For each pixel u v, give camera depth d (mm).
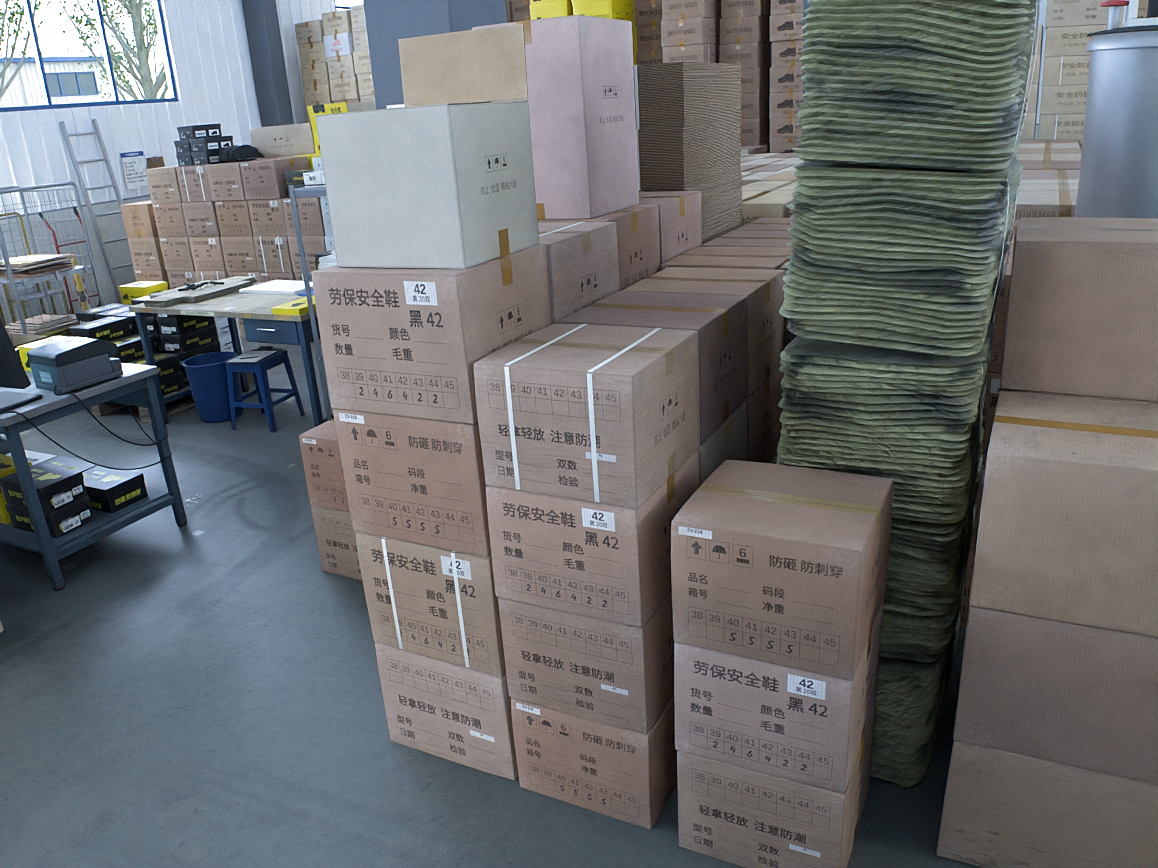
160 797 2502
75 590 3712
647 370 1918
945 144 1778
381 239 2117
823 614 1807
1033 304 2007
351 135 2051
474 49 2228
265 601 3537
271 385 6506
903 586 2157
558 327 2301
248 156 7468
